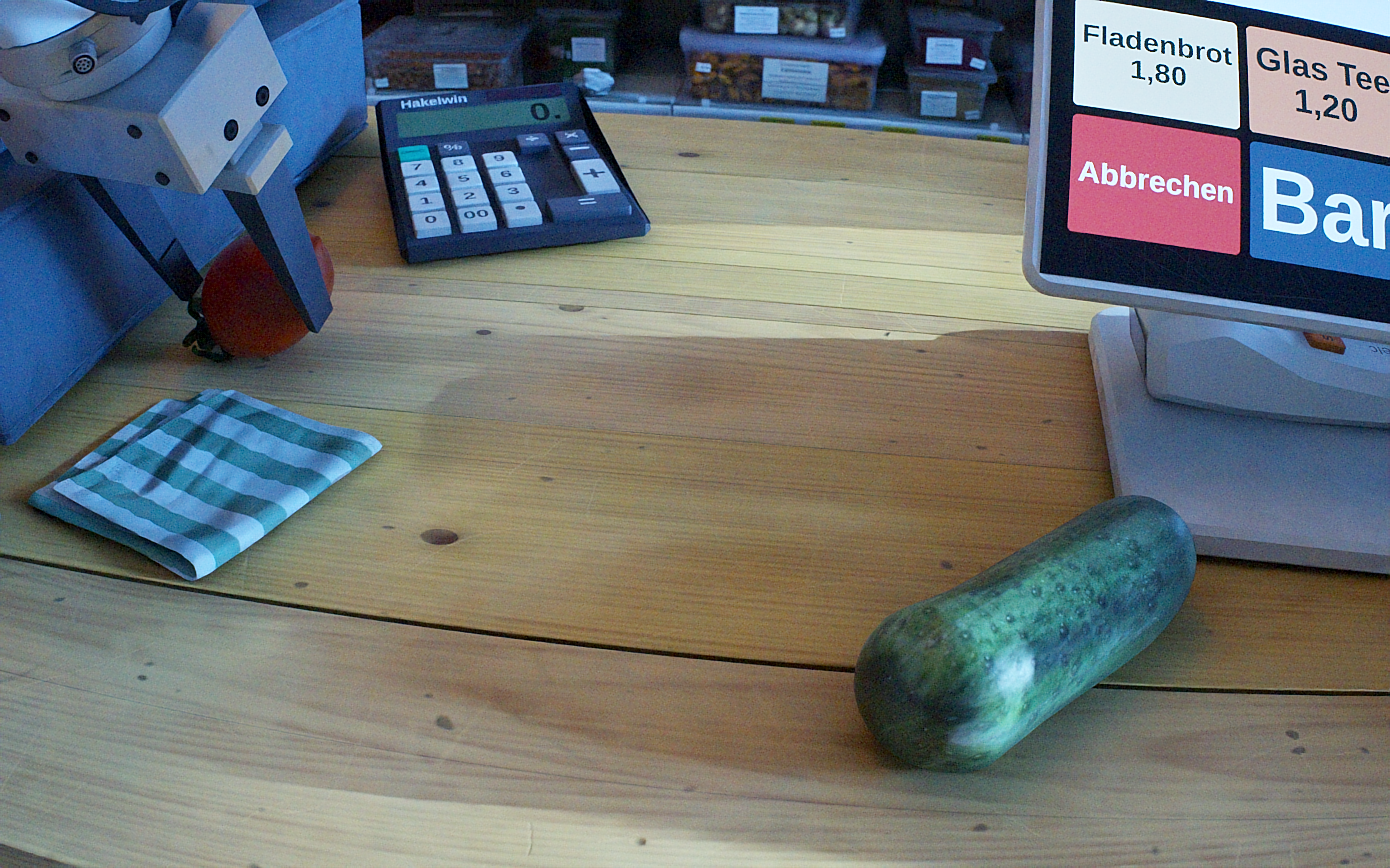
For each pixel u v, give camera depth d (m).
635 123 0.854
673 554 0.445
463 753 0.359
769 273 0.646
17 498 0.460
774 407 0.532
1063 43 0.435
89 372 0.549
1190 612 0.415
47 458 0.486
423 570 0.433
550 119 0.780
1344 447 0.479
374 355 0.566
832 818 0.339
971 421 0.525
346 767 0.351
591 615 0.415
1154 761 0.354
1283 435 0.487
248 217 0.456
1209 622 0.410
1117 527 0.379
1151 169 0.419
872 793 0.347
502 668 0.392
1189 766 0.351
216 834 0.324
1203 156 0.417
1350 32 0.419
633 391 0.542
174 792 0.336
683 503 0.471
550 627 0.410
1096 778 0.349
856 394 0.542
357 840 0.327
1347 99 0.413
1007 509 0.470
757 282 0.637
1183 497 0.448
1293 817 0.329
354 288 0.626
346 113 0.780
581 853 0.327
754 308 0.611
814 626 0.412
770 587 0.429
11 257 0.461
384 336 0.582
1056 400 0.541
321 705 0.373
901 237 0.692
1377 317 0.398
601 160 0.724
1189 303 0.411
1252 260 0.409
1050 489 0.481
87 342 0.527
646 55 2.588
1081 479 0.488
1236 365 0.480
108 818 0.325
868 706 0.344
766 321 0.600
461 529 0.455
